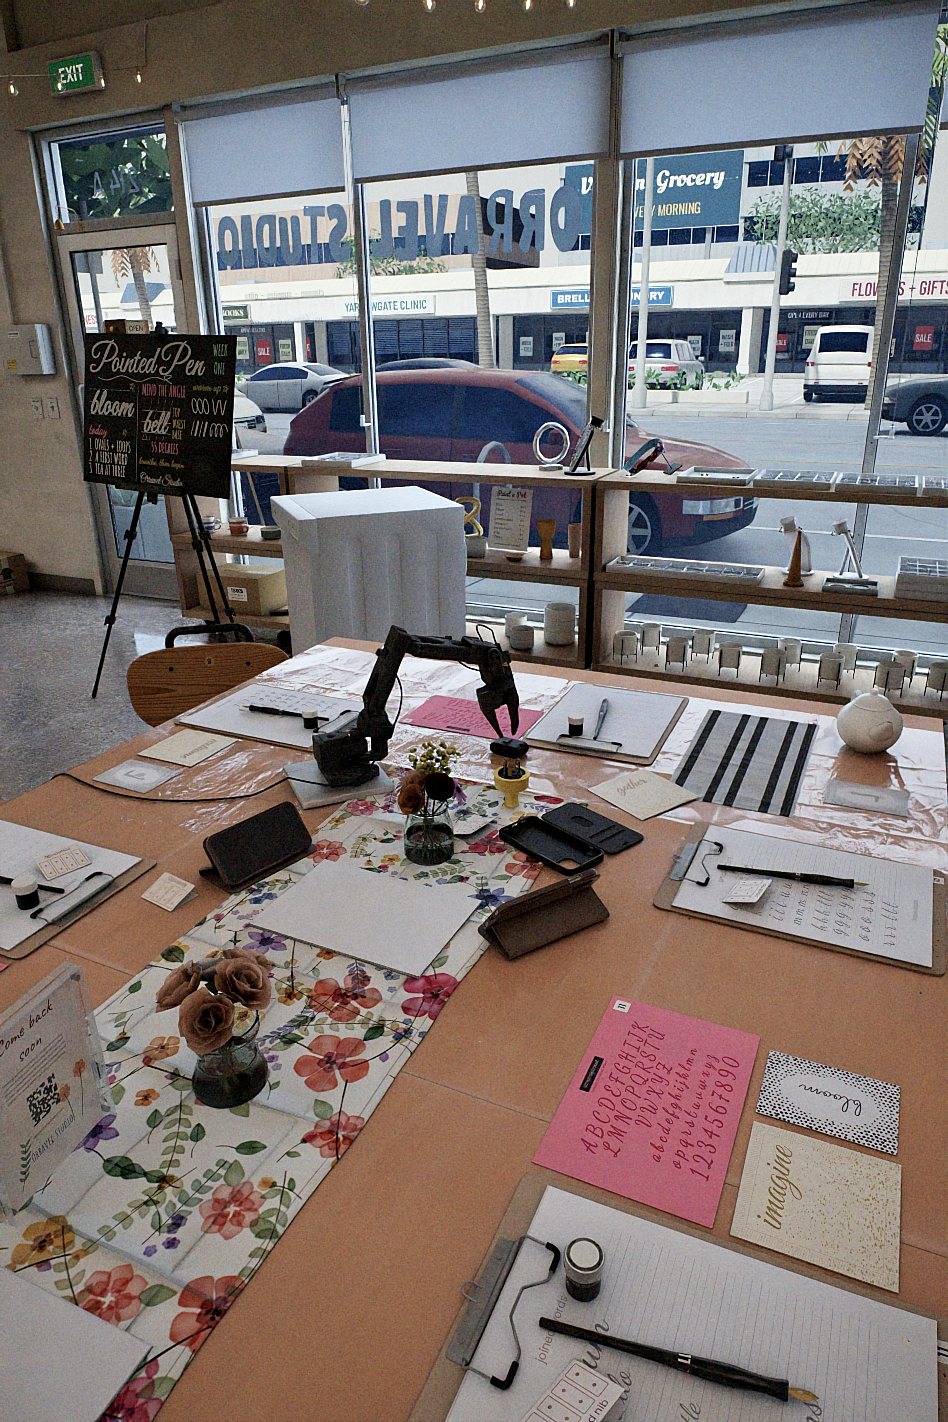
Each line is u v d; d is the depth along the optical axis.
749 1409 0.595
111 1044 0.934
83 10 4.454
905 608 3.298
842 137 3.260
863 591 3.360
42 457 5.537
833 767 1.524
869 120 3.212
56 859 1.250
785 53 3.247
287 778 1.461
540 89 3.638
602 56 3.477
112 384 3.505
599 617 3.836
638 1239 0.715
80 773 1.547
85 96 4.475
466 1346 0.640
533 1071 0.894
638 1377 0.616
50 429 5.428
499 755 1.591
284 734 1.677
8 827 1.360
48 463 5.533
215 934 1.110
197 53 4.145
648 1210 0.745
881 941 1.069
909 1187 0.760
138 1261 0.707
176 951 1.079
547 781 1.493
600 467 4.093
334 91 3.956
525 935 1.072
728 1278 0.682
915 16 3.050
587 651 3.952
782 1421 0.587
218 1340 0.649
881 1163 0.781
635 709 1.766
